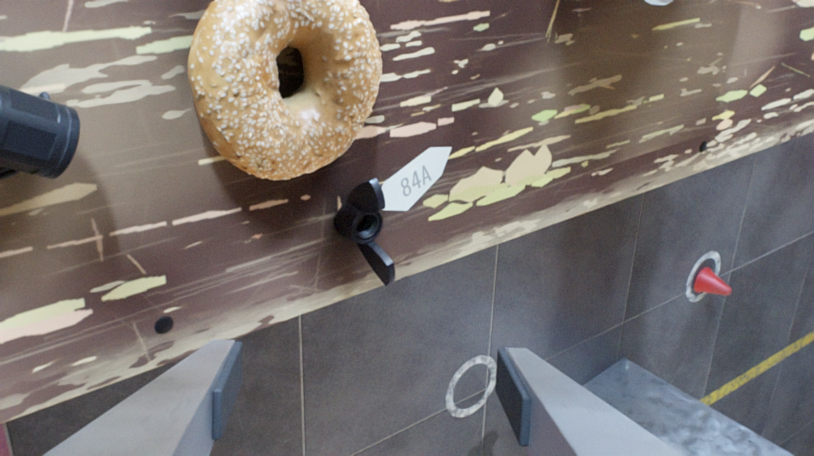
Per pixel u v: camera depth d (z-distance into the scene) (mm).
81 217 329
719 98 590
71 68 307
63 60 304
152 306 364
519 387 183
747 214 2412
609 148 532
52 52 301
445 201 455
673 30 528
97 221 334
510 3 432
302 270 409
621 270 2103
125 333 361
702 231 2286
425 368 1759
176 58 330
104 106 319
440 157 440
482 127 452
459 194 460
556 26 460
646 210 2072
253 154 339
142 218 346
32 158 280
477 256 1733
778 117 654
